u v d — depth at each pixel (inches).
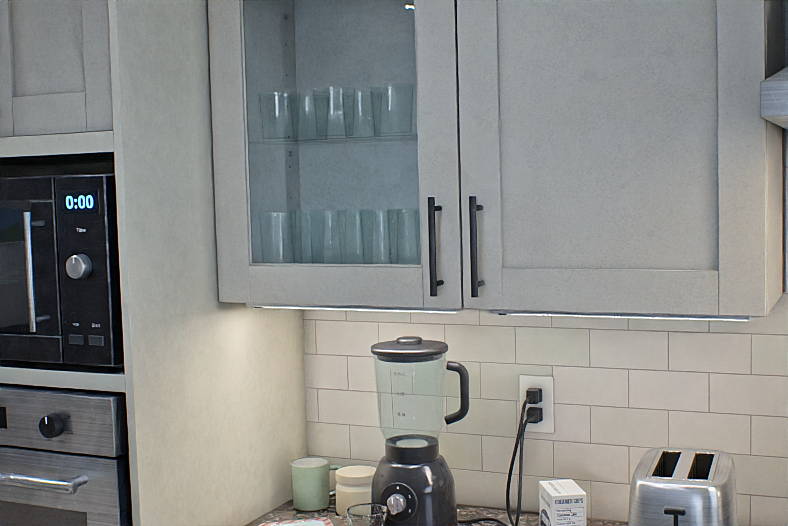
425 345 78.31
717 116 63.88
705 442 78.32
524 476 84.47
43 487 70.60
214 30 77.75
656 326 79.13
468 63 69.85
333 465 87.81
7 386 75.87
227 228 78.70
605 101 66.63
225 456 80.82
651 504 65.47
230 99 77.67
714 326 77.36
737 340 76.76
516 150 69.31
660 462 71.79
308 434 92.43
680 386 78.75
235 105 77.53
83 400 71.58
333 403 91.14
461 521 81.93
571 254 68.37
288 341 89.45
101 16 70.18
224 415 80.67
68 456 72.56
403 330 87.81
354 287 74.73
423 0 70.78
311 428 92.25
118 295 71.36
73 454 73.64
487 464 85.70
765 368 76.10
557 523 70.46
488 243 70.32
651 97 65.42
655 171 65.71
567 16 67.17
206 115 78.16
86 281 71.30
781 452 76.11
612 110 66.49
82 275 70.47
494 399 84.98
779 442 76.11
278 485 88.09
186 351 76.13
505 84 69.24
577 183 67.82
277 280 77.30
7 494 75.28
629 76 65.87
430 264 70.31
